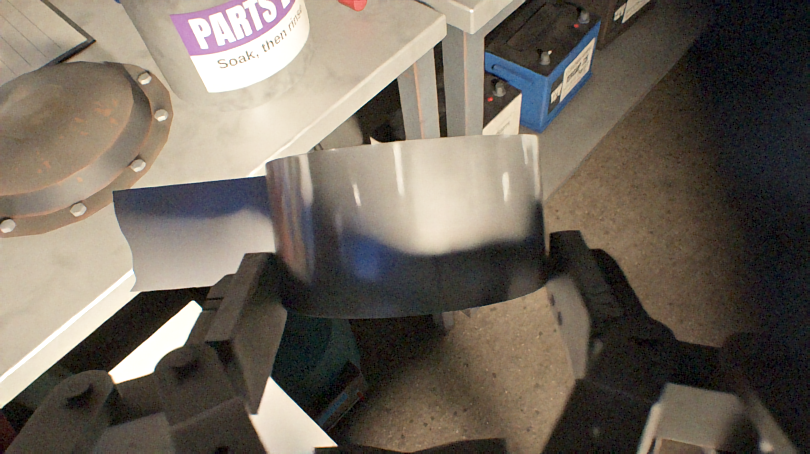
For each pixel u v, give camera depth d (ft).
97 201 1.800
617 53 5.065
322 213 0.407
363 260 0.398
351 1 2.123
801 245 4.525
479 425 4.058
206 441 0.288
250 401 0.415
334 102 1.942
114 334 4.195
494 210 0.407
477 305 0.403
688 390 0.333
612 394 0.289
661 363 0.327
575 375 0.421
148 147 1.904
